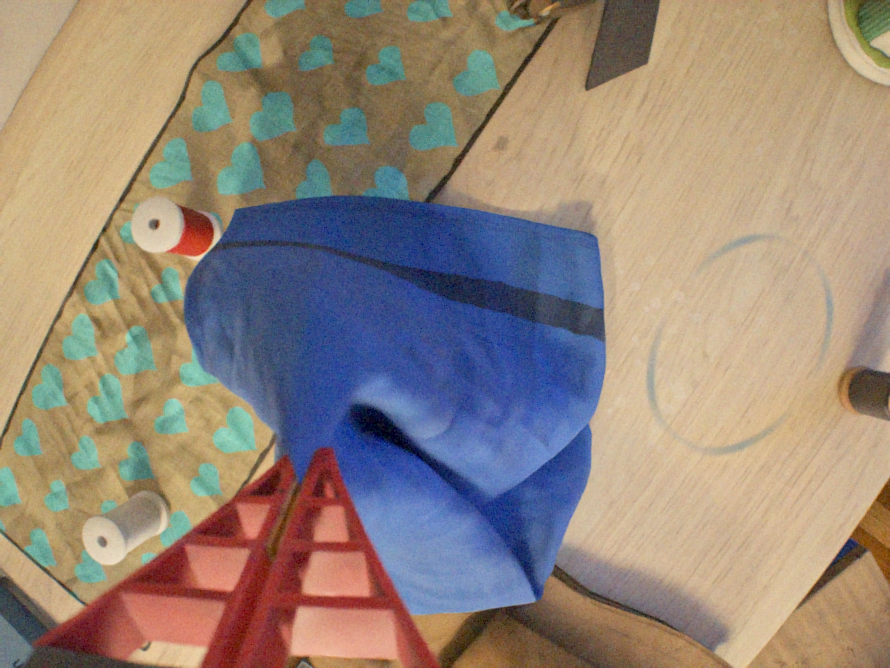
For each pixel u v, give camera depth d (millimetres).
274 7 259
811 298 241
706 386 248
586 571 256
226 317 162
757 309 244
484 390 198
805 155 239
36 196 276
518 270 251
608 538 254
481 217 251
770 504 246
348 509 112
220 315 164
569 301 244
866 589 400
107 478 276
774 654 409
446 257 255
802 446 244
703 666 235
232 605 86
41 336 278
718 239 245
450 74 252
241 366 150
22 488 282
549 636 238
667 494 251
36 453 280
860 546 409
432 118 254
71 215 274
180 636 92
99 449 276
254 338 148
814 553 245
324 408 131
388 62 254
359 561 101
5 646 270
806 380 243
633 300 250
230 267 180
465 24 251
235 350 155
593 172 249
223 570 103
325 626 89
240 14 261
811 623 405
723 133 243
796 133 239
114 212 270
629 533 253
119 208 270
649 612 253
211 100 259
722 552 249
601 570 255
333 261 209
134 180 269
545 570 231
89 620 81
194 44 264
